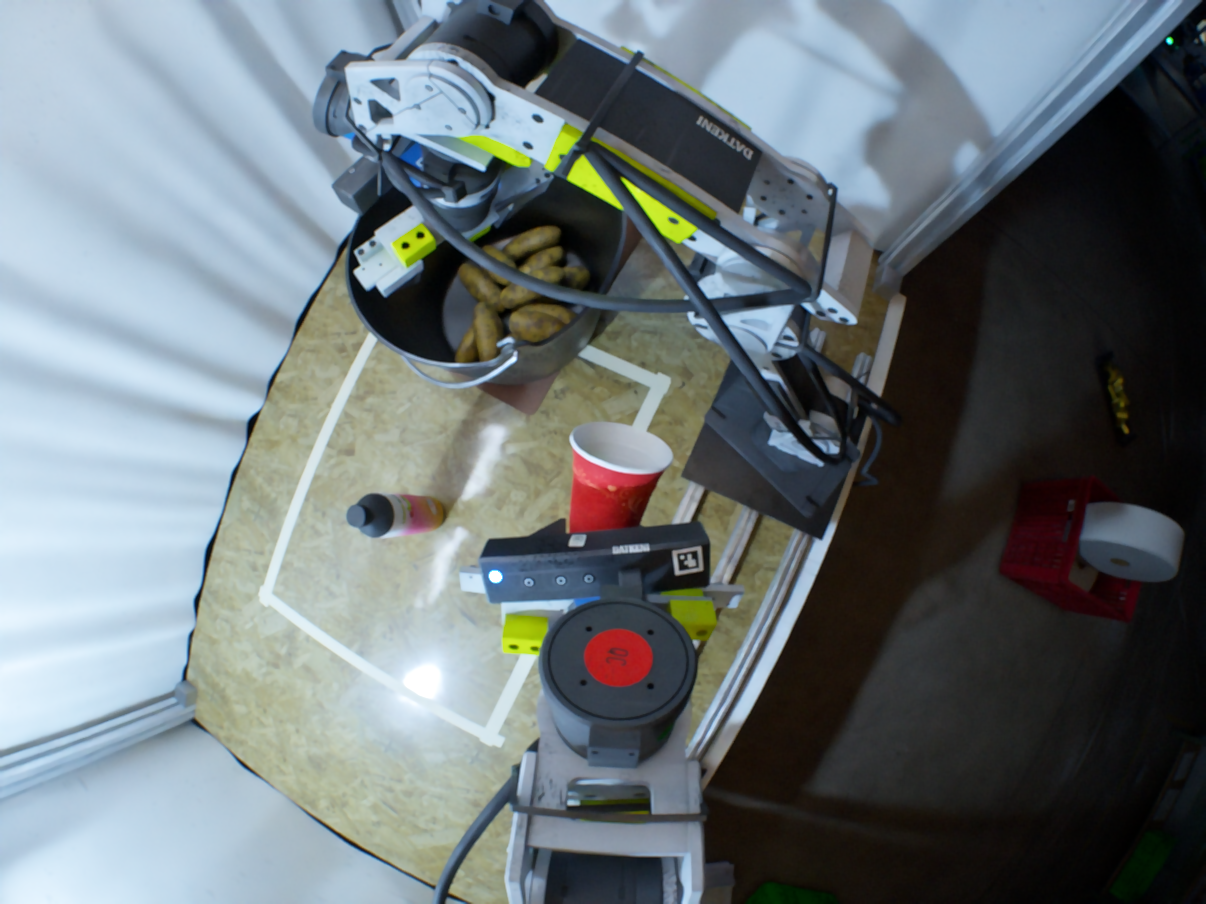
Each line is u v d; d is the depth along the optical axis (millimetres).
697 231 226
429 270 636
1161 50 1299
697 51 484
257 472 665
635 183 182
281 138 464
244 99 370
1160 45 1325
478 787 604
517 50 164
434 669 629
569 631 178
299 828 542
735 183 209
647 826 150
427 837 588
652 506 660
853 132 501
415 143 305
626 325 692
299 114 473
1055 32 207
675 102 196
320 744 608
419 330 598
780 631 640
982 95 340
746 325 292
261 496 660
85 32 118
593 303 229
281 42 362
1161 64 1225
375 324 477
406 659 631
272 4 306
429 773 606
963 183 444
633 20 475
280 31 347
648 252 707
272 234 548
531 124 184
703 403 677
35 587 277
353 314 698
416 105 173
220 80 320
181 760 487
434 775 606
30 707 238
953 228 514
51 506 301
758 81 500
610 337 690
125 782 350
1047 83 260
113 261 307
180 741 530
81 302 286
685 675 163
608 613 187
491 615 641
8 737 179
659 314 694
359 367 686
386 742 612
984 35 271
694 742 601
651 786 166
